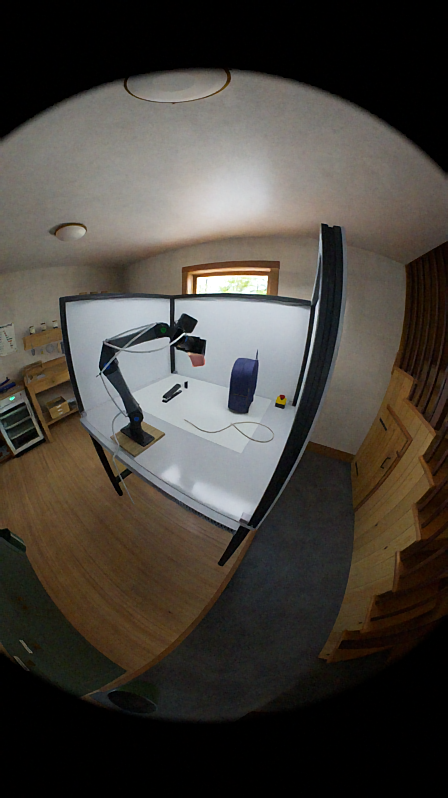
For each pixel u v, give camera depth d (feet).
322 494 4.430
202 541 3.426
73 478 4.579
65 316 2.226
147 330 1.968
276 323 3.370
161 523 3.813
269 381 3.960
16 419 4.766
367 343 3.946
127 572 2.402
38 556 1.778
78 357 2.788
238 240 4.776
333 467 5.421
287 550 3.001
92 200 1.677
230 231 4.256
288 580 2.236
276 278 4.770
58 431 6.623
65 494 3.932
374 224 1.318
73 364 2.732
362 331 3.917
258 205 2.488
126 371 3.945
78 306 2.438
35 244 2.307
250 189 1.890
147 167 1.124
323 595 1.552
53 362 6.542
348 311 3.960
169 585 2.290
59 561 1.992
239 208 2.770
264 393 4.139
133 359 4.028
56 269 4.941
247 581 2.397
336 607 1.064
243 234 4.379
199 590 2.230
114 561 2.578
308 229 3.012
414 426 2.125
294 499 4.445
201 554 3.096
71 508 3.574
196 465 2.230
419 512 1.001
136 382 4.315
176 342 2.197
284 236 3.924
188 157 0.983
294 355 3.423
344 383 4.867
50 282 5.005
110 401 3.660
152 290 7.652
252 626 1.281
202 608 1.805
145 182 1.589
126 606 1.577
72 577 1.765
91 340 2.930
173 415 3.292
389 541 1.344
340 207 1.462
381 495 2.568
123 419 3.077
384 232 1.328
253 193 2.022
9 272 2.871
